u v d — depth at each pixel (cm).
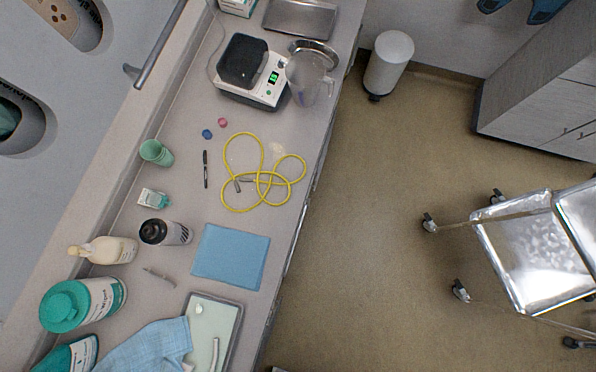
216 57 102.0
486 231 128.0
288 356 155.4
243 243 83.7
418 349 155.6
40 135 32.8
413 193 179.3
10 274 30.2
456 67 186.9
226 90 91.8
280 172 90.0
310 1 106.7
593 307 160.4
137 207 87.4
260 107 93.7
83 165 35.1
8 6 23.4
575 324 158.1
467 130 190.6
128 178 86.5
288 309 161.8
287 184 87.4
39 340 73.2
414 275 166.1
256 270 81.5
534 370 152.3
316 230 173.7
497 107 163.9
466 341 156.4
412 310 161.0
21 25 24.6
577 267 123.5
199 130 94.2
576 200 86.6
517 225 128.6
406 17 163.2
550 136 162.1
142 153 81.8
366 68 187.3
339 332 158.3
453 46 172.1
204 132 92.3
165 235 67.2
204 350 76.3
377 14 167.2
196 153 92.0
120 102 37.9
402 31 173.1
